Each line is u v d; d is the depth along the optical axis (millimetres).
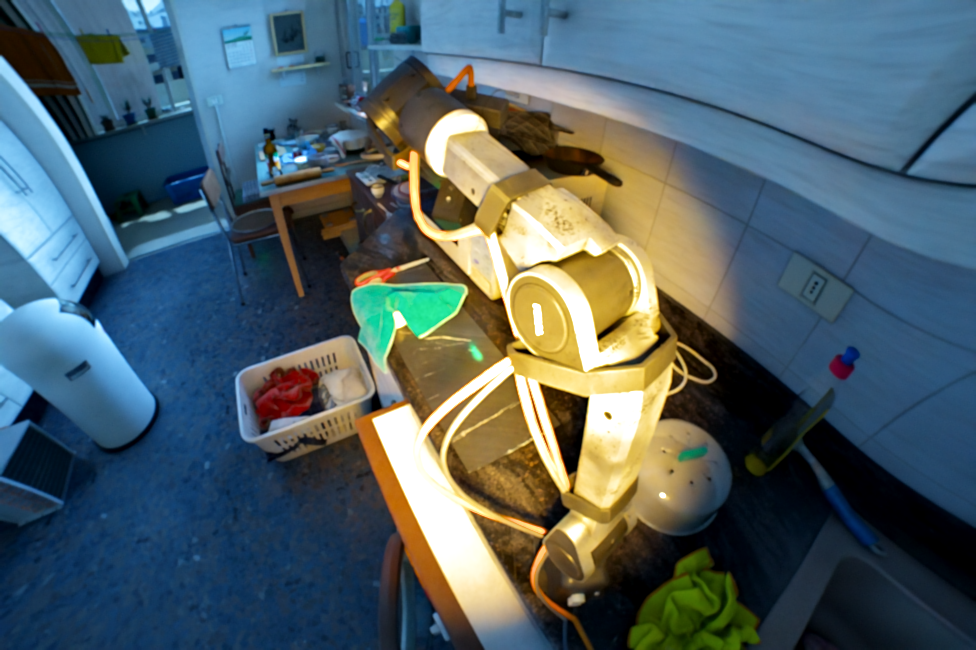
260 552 1169
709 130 328
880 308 417
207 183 1838
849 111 198
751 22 232
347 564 1174
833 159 232
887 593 389
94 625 901
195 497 1294
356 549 1218
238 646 912
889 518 443
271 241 2916
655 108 374
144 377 1755
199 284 2442
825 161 238
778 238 548
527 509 511
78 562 1025
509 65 564
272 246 2852
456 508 558
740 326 668
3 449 1061
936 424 386
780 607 367
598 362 221
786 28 212
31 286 1702
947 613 360
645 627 362
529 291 227
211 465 1416
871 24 176
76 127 2773
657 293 818
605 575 366
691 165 658
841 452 498
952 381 364
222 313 2198
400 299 773
